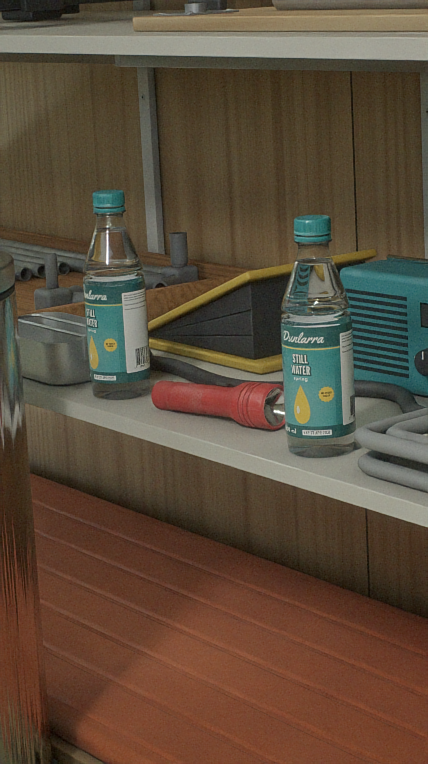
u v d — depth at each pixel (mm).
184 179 2553
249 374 2004
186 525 2705
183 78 2513
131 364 1910
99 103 2691
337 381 1643
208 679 2083
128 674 2106
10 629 1818
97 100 2694
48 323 2157
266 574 2419
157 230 2606
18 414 1819
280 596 2337
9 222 2965
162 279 2390
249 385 1768
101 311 1896
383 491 1548
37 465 3033
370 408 1828
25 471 1842
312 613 2278
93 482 2897
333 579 2442
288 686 2047
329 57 1497
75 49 1799
